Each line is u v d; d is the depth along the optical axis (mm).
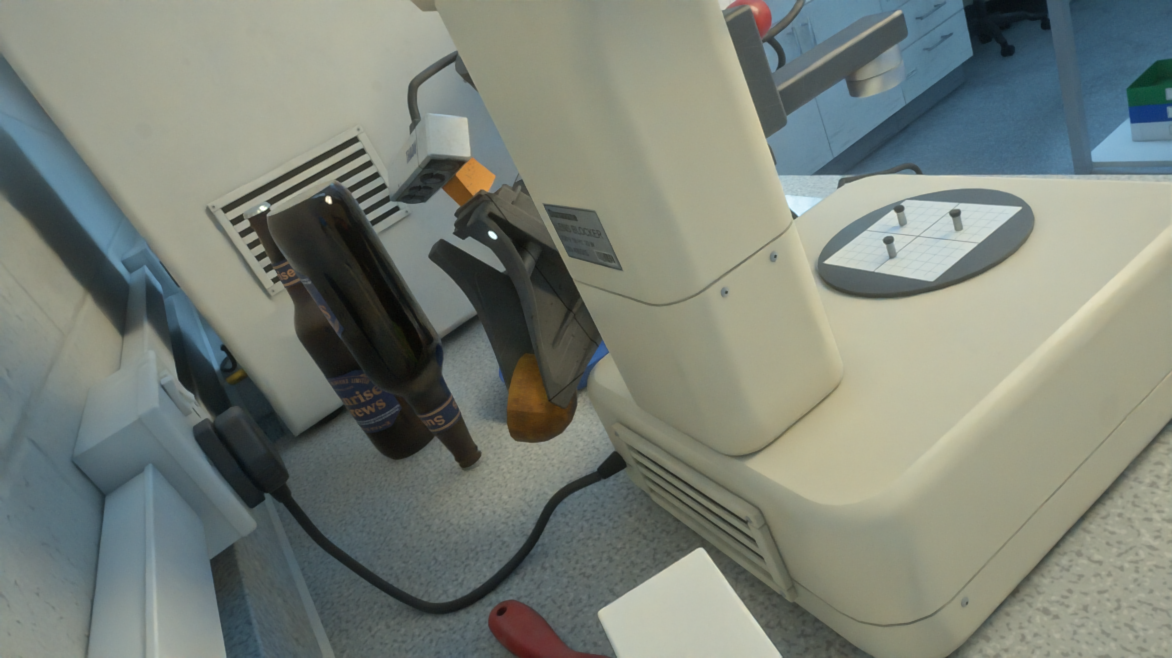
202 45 657
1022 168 2533
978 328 329
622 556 435
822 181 782
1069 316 311
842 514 274
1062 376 300
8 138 939
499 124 316
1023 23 3810
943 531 279
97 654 236
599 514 476
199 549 339
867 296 387
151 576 263
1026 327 316
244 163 690
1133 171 1801
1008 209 396
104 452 358
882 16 358
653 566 418
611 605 248
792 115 2849
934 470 276
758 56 313
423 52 757
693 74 265
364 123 739
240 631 371
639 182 265
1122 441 326
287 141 706
